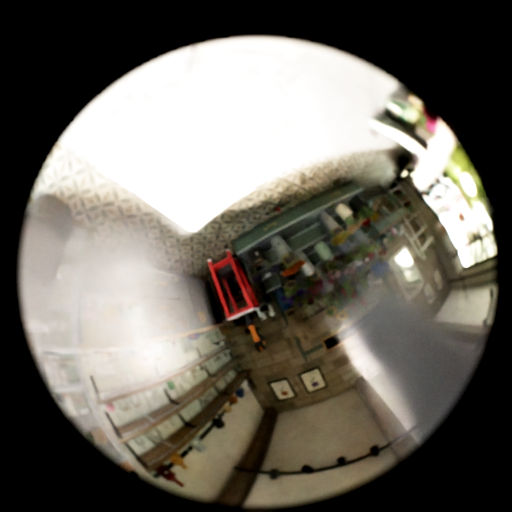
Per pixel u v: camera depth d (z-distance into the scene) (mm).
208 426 613
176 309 1092
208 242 1239
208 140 84
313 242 1368
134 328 725
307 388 1377
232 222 1141
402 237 1350
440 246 750
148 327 698
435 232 790
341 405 921
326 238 1409
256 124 82
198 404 772
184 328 1046
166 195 122
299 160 150
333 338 1445
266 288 1718
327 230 1190
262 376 1670
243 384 1387
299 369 1534
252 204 1034
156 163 78
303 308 1767
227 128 78
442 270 780
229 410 872
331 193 1155
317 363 1475
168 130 52
